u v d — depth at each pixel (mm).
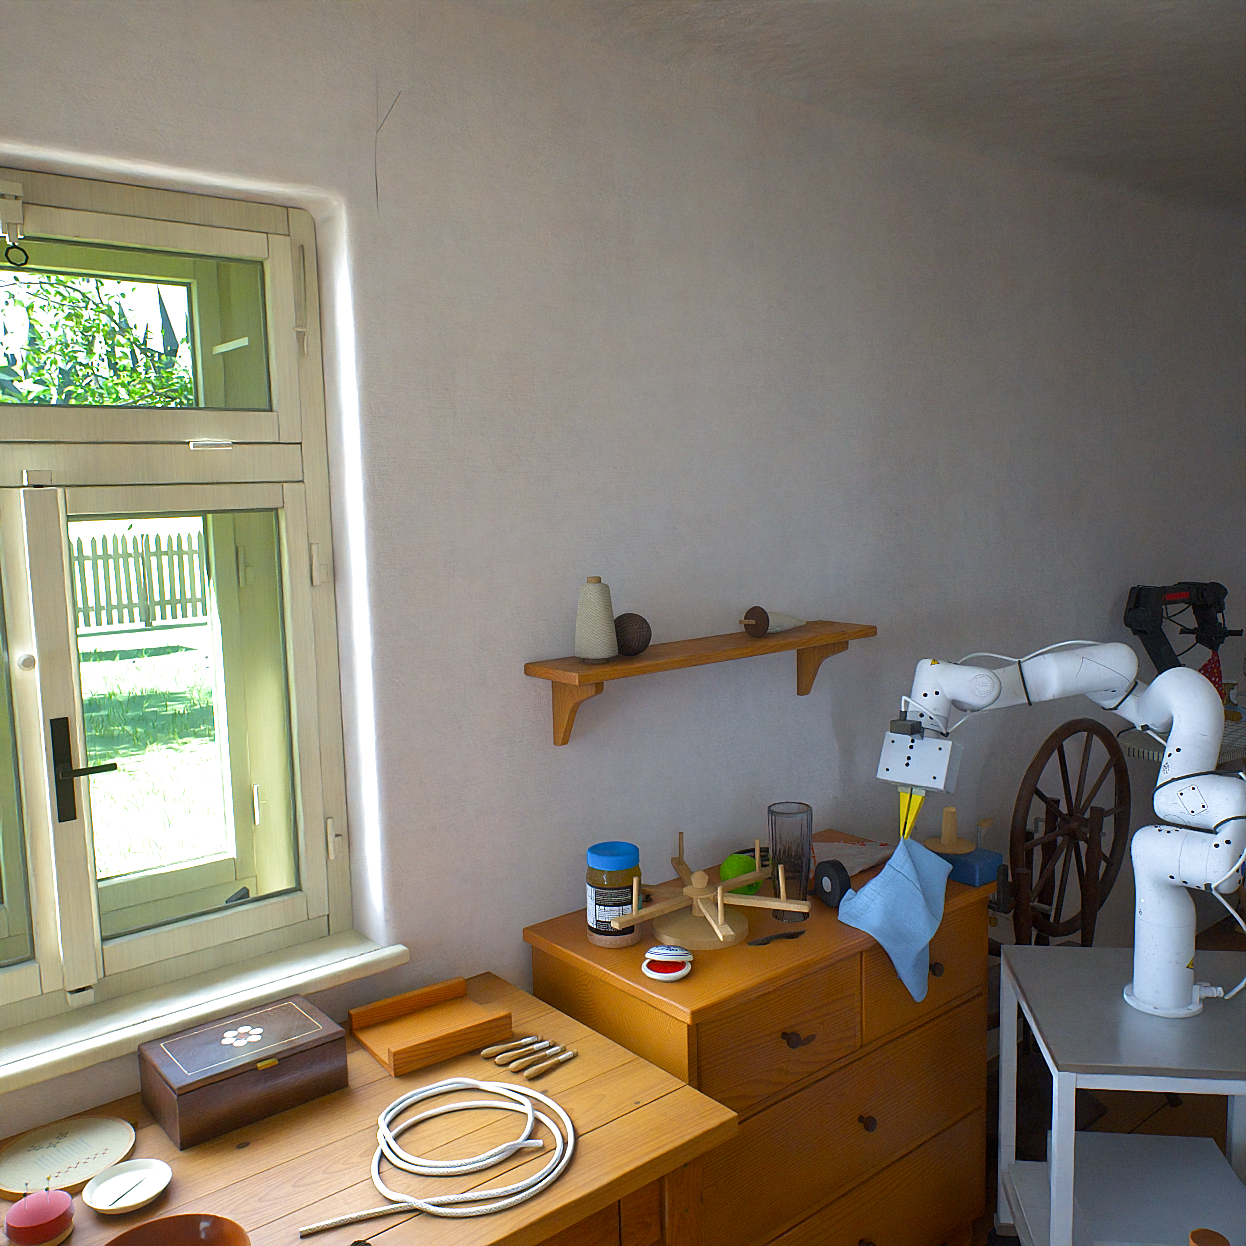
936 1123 2189
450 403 1880
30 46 1450
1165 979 1940
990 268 2836
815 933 1988
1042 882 2717
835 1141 1990
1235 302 3739
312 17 1683
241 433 1757
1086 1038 1868
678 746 2269
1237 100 2451
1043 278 2993
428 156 1821
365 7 1731
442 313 1858
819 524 2493
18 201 1523
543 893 2078
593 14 1916
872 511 2608
